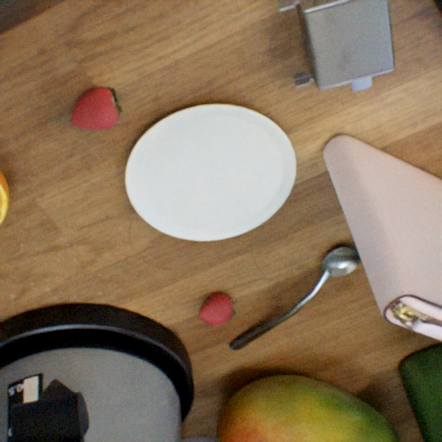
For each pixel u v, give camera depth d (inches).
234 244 21.23
